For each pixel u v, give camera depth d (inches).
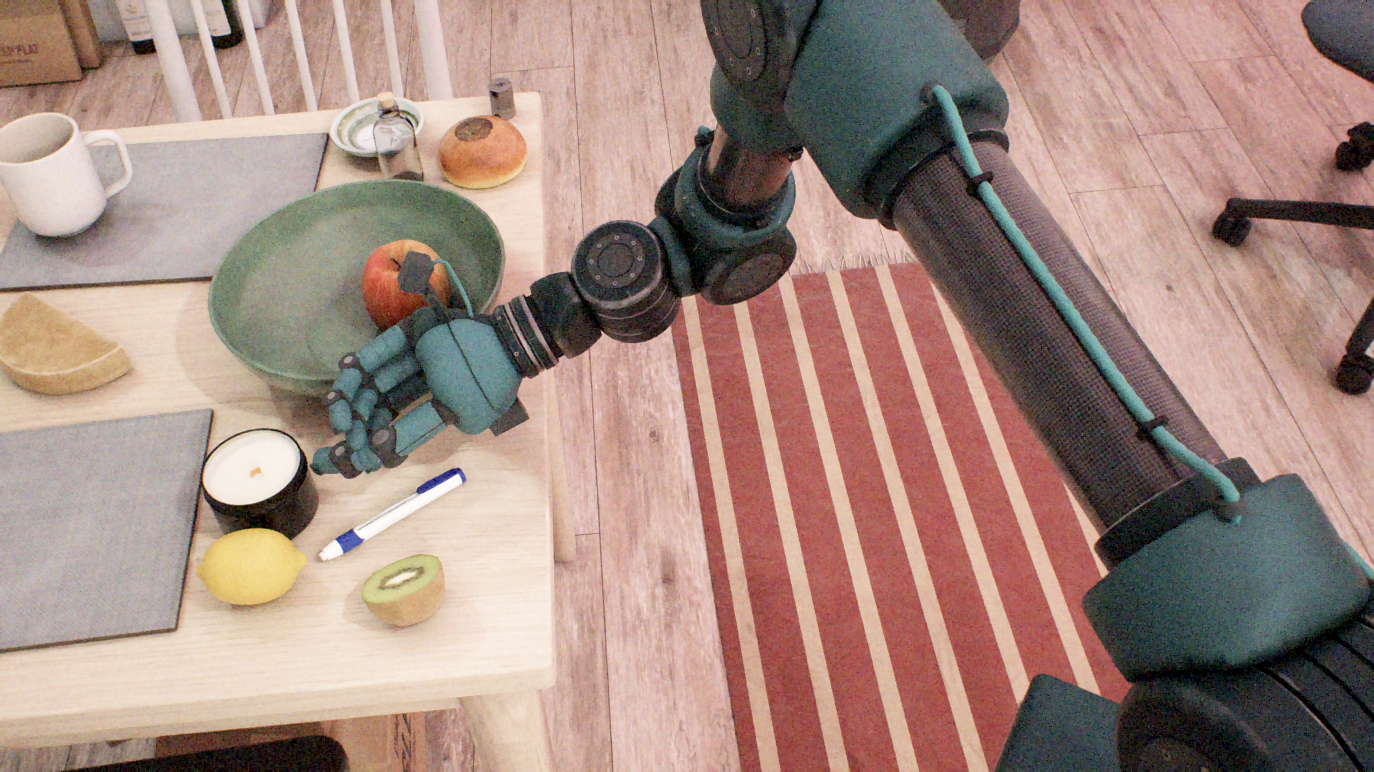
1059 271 24.37
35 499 40.67
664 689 68.26
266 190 50.83
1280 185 93.44
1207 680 21.26
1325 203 84.88
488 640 36.56
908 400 80.93
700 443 79.42
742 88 29.41
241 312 44.28
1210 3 110.11
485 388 37.58
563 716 67.50
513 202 49.89
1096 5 110.81
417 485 40.55
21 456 41.94
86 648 37.09
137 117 106.92
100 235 49.47
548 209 95.92
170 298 47.15
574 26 112.88
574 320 37.92
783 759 65.00
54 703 35.92
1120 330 23.95
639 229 37.92
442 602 37.52
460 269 45.95
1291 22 107.53
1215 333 83.76
